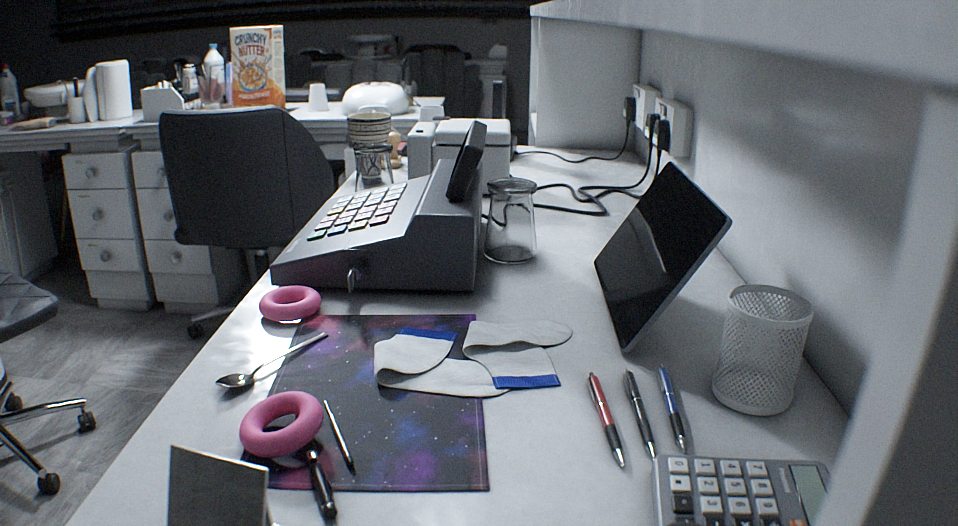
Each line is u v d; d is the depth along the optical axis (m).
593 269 0.883
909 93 0.458
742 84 0.858
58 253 2.959
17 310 1.319
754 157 0.820
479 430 0.541
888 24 0.112
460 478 0.482
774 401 0.552
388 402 0.577
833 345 0.593
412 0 5.605
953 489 0.121
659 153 1.164
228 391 0.583
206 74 2.402
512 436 0.536
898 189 0.482
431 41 5.748
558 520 0.441
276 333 0.695
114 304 2.379
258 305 0.759
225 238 1.882
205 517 0.346
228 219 1.848
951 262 0.101
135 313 2.368
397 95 2.093
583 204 1.172
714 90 0.983
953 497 0.122
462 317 0.740
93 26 5.672
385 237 0.778
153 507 0.428
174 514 0.350
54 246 2.760
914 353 0.112
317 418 0.504
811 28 0.147
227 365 0.627
